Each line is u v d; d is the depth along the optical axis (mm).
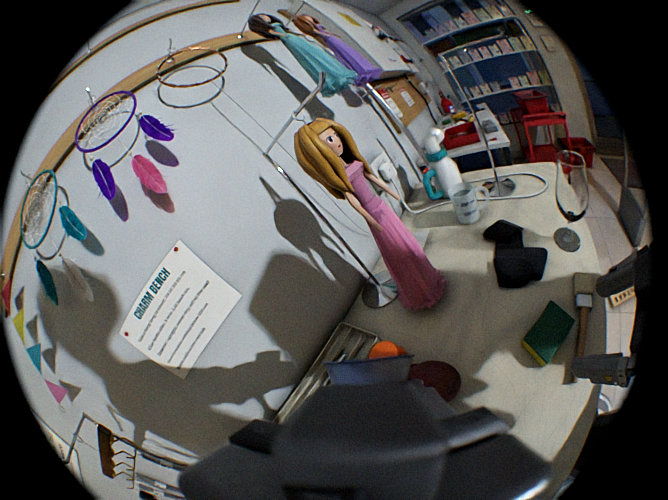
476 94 994
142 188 201
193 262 266
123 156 162
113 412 126
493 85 763
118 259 184
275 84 317
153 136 159
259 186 330
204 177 267
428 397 79
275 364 359
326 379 346
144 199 206
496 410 129
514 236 249
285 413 346
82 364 105
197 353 266
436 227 445
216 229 290
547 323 127
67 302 102
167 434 196
